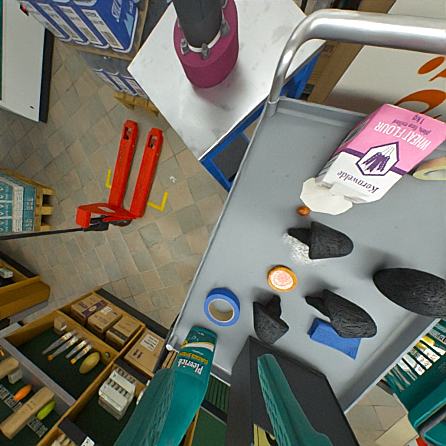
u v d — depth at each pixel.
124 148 1.228
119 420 0.956
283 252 0.271
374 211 0.226
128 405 1.030
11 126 1.690
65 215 1.667
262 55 0.261
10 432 0.717
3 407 0.851
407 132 0.162
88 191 1.520
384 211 0.222
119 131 1.315
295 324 0.284
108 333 1.278
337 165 0.197
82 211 0.996
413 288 0.174
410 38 0.135
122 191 1.332
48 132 1.549
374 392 1.065
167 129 1.193
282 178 0.253
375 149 0.176
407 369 0.356
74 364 1.124
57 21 0.644
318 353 0.281
